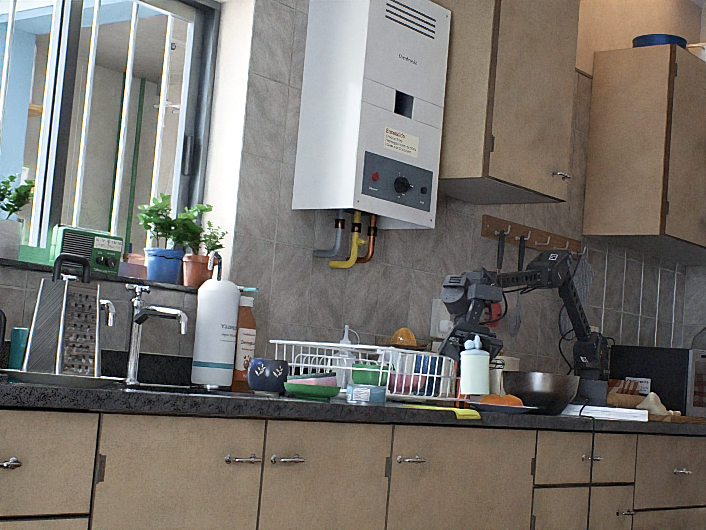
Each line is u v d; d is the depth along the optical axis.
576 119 4.470
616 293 4.721
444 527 2.837
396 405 2.843
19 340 2.325
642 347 4.286
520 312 4.096
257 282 3.187
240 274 3.138
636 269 4.850
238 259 3.132
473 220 3.958
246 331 3.012
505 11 3.503
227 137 3.174
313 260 3.357
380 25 3.243
